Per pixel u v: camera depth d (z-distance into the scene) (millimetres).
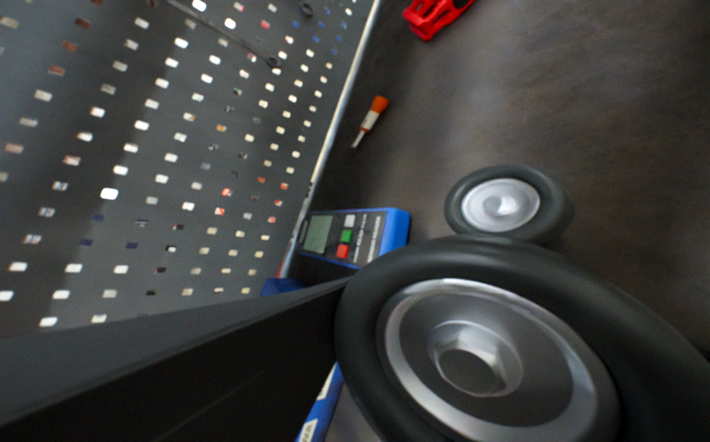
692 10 124
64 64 247
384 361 52
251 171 364
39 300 249
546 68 172
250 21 347
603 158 131
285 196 399
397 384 51
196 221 327
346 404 208
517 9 208
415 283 50
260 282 386
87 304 270
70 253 259
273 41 369
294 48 389
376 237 204
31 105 236
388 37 380
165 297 313
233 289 362
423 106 260
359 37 464
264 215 381
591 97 145
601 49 149
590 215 128
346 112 408
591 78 148
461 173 197
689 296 97
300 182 414
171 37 296
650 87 126
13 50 227
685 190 106
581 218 130
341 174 350
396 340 54
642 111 126
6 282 235
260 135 368
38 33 235
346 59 450
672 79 121
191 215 323
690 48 120
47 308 253
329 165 390
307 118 412
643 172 118
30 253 243
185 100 309
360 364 51
